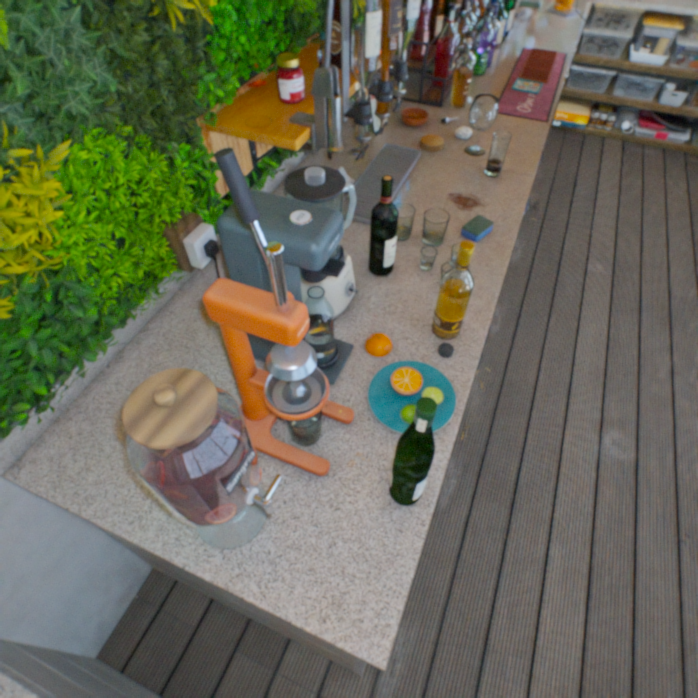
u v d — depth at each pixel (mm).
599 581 1671
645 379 2248
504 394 2185
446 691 1464
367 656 752
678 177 3433
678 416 2116
